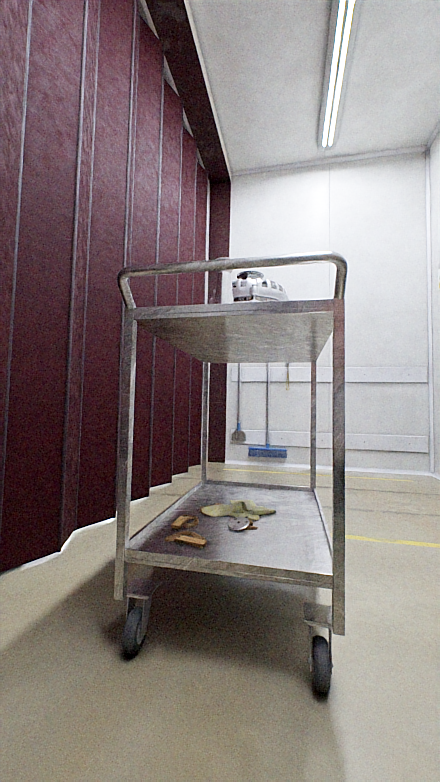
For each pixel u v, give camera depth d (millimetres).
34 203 1299
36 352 1297
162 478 2562
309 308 770
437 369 3195
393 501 2277
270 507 1275
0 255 1129
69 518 1496
